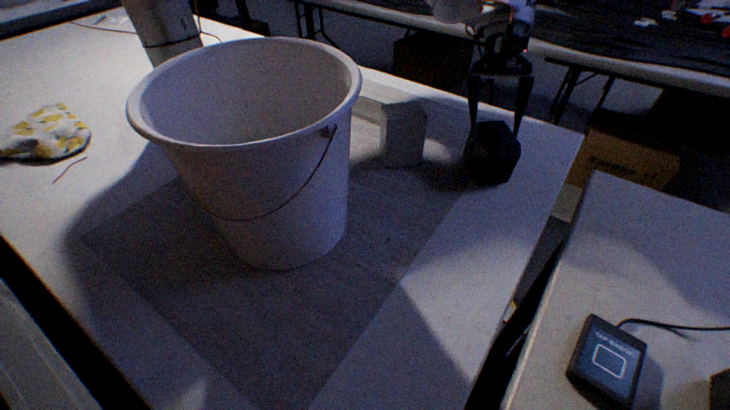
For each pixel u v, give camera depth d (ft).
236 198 1.304
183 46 2.430
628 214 2.009
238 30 4.095
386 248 1.851
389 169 2.300
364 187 2.182
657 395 1.353
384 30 11.539
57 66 3.474
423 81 8.129
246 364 1.445
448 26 5.227
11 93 3.099
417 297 1.658
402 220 1.987
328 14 12.696
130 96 1.284
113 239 1.916
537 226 1.955
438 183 2.199
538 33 4.814
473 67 1.981
